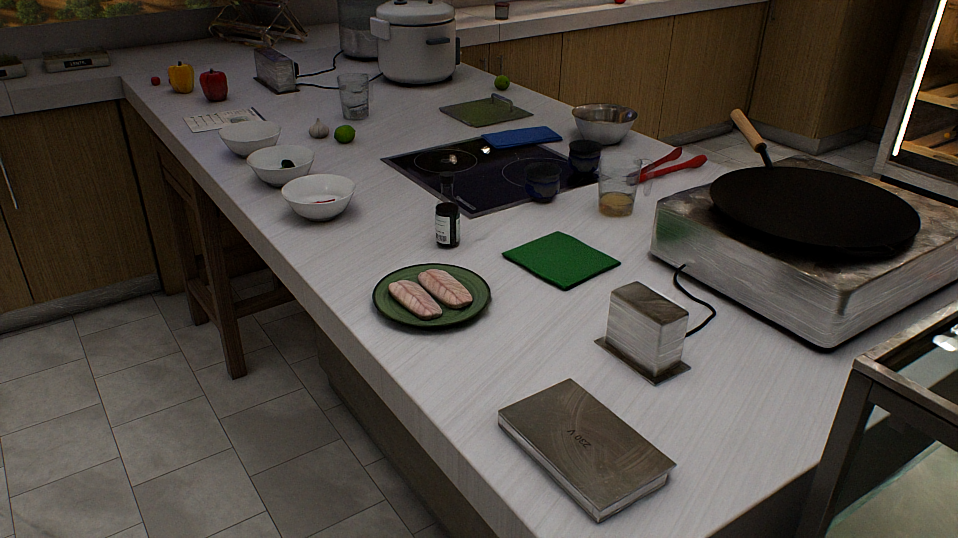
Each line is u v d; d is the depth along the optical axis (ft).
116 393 8.150
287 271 4.746
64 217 8.731
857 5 13.170
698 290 4.401
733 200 4.661
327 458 7.311
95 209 8.892
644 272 4.582
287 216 5.233
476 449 3.226
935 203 4.535
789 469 3.137
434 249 4.822
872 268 3.824
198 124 6.912
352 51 8.950
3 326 9.075
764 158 4.888
